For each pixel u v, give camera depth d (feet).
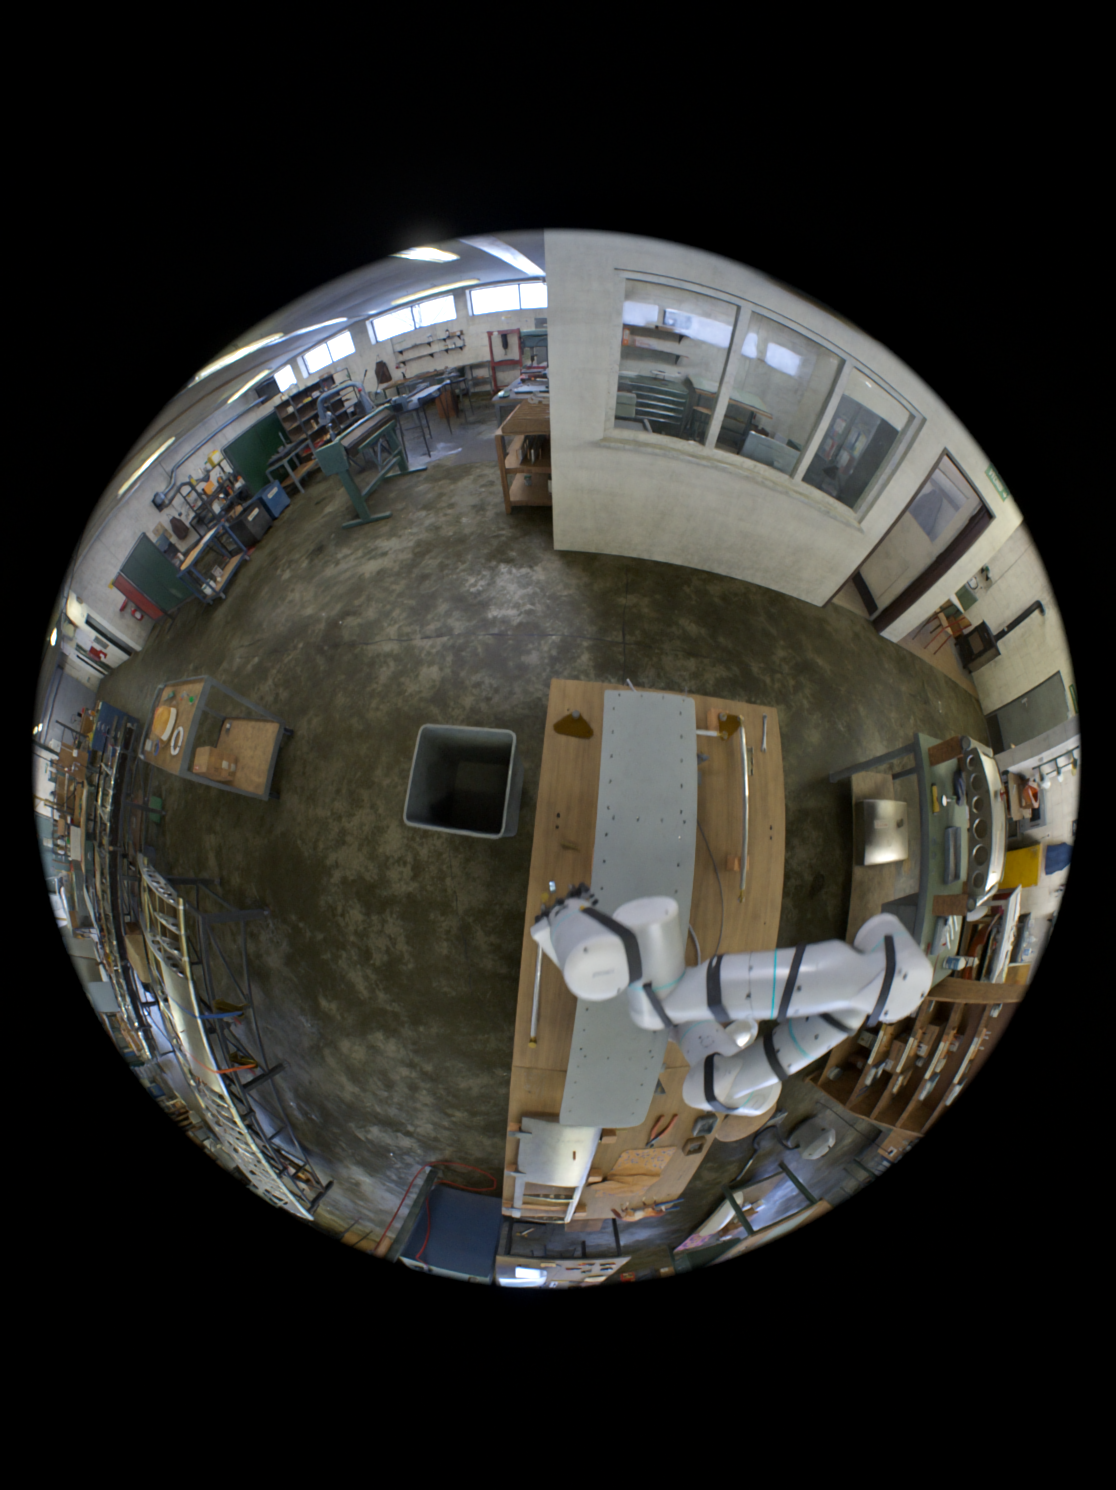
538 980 2.401
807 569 5.760
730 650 6.270
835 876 4.923
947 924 1.891
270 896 4.954
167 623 8.309
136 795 4.443
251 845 5.244
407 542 7.430
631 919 1.341
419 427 10.950
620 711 2.551
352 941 4.805
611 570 6.867
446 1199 2.193
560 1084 2.114
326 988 4.478
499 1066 4.173
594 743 3.004
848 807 5.294
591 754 2.978
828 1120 2.609
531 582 6.778
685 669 6.134
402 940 4.854
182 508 6.835
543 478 7.602
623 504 5.539
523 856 5.263
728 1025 2.154
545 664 6.181
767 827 2.757
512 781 4.266
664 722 2.482
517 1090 2.089
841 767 5.537
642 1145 1.764
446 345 8.421
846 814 5.256
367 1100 3.646
